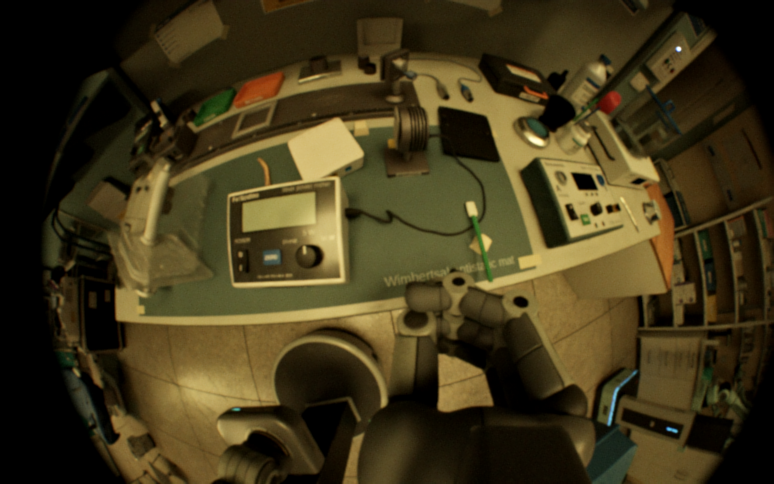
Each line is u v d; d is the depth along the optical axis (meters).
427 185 0.306
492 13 0.283
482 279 0.284
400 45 0.391
